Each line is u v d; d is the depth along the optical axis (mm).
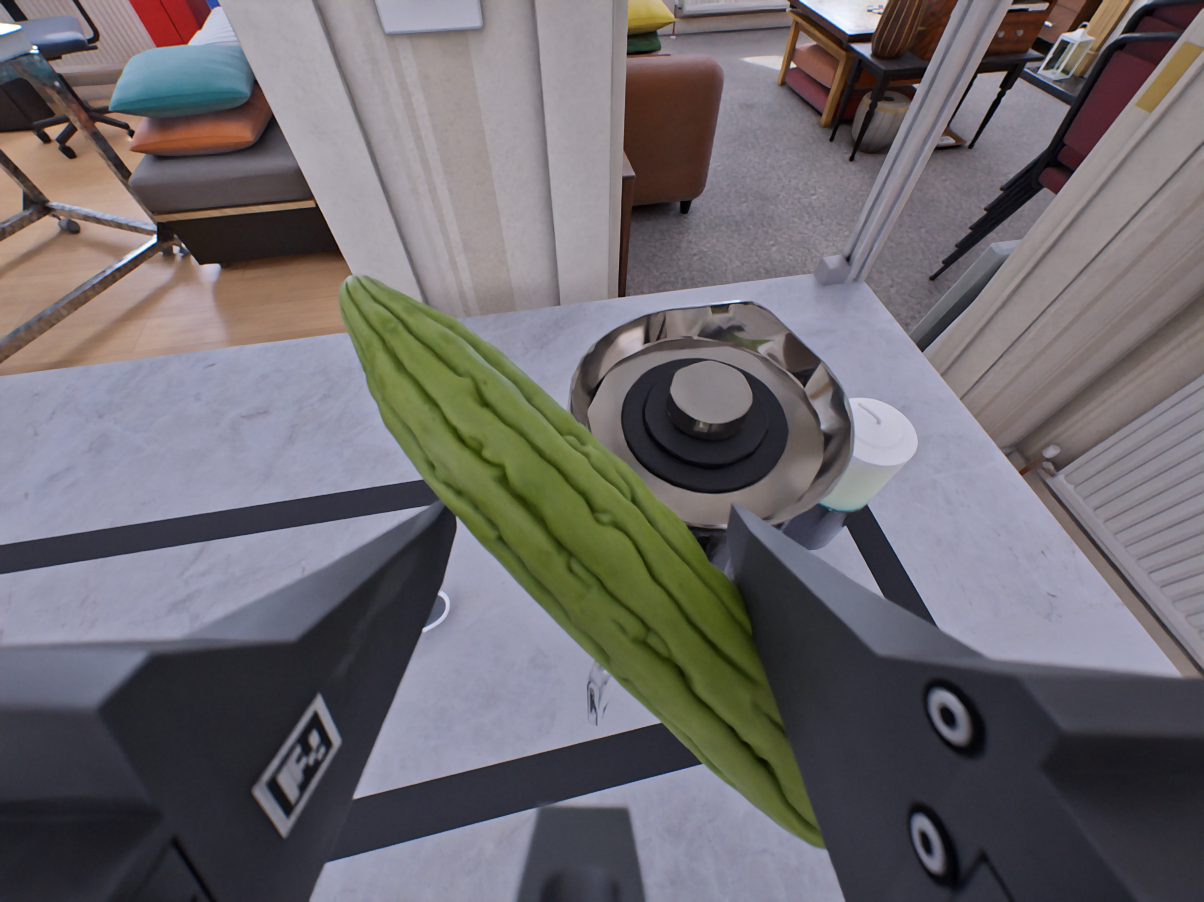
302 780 73
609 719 356
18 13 2529
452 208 564
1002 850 51
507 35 447
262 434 503
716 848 314
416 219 566
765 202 2420
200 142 1746
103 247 2193
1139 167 768
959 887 57
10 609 401
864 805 74
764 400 204
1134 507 1140
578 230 602
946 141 2745
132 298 1991
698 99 1907
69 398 530
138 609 401
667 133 1987
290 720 69
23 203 2155
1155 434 1084
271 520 447
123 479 472
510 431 99
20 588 411
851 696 76
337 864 309
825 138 2816
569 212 581
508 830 319
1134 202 781
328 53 422
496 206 572
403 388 101
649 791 331
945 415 518
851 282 647
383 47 437
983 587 412
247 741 62
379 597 89
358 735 87
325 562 424
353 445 495
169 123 1731
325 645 75
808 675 88
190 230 1921
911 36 2262
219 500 459
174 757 52
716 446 186
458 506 104
